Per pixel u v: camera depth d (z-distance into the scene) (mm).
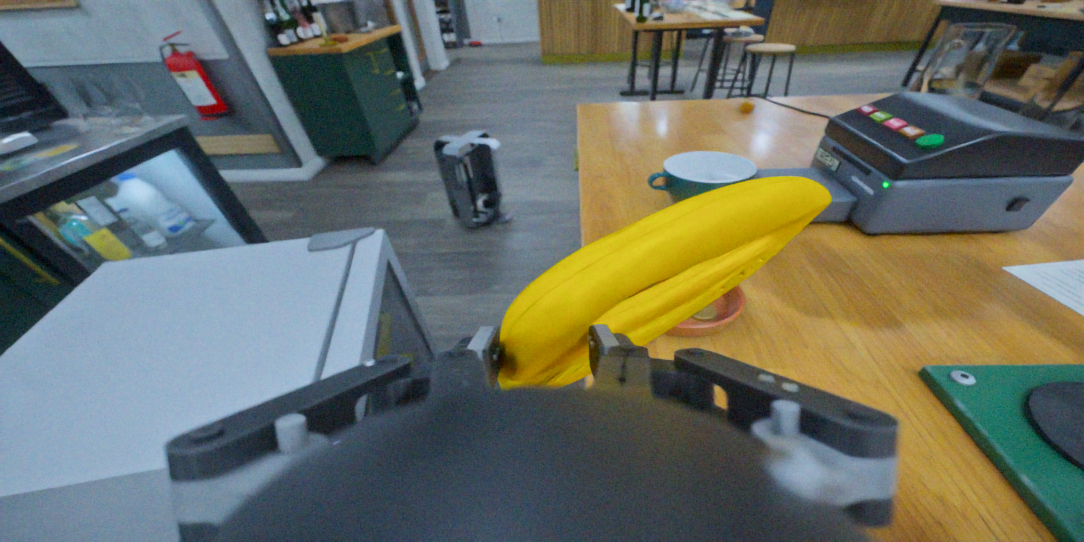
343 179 2977
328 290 658
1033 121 505
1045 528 278
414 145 3500
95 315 629
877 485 81
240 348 562
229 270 713
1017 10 3199
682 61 5934
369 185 2876
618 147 877
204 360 547
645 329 234
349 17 3210
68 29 2325
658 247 138
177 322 610
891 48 5955
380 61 3153
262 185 2944
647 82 4995
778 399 95
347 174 3048
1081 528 265
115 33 2335
